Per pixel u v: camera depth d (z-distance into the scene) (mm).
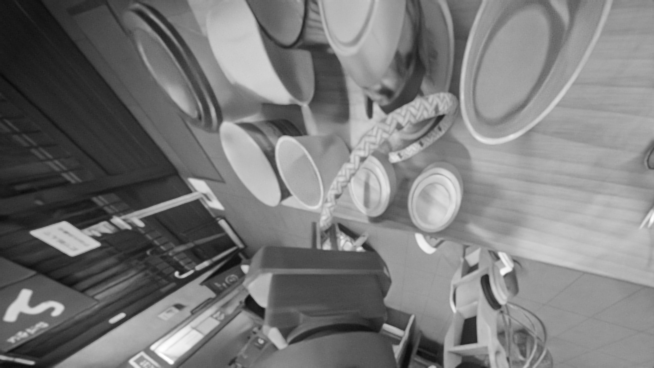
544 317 1238
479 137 126
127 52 1069
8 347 1212
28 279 1213
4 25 997
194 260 2123
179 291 2038
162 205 1654
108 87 1328
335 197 138
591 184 178
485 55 148
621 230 193
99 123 1340
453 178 200
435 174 215
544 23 128
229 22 157
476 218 247
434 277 1398
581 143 162
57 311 1345
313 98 223
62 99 1196
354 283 118
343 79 198
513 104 160
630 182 166
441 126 172
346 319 95
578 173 176
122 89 1305
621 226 191
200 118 222
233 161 238
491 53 146
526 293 1159
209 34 173
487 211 235
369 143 118
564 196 193
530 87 150
